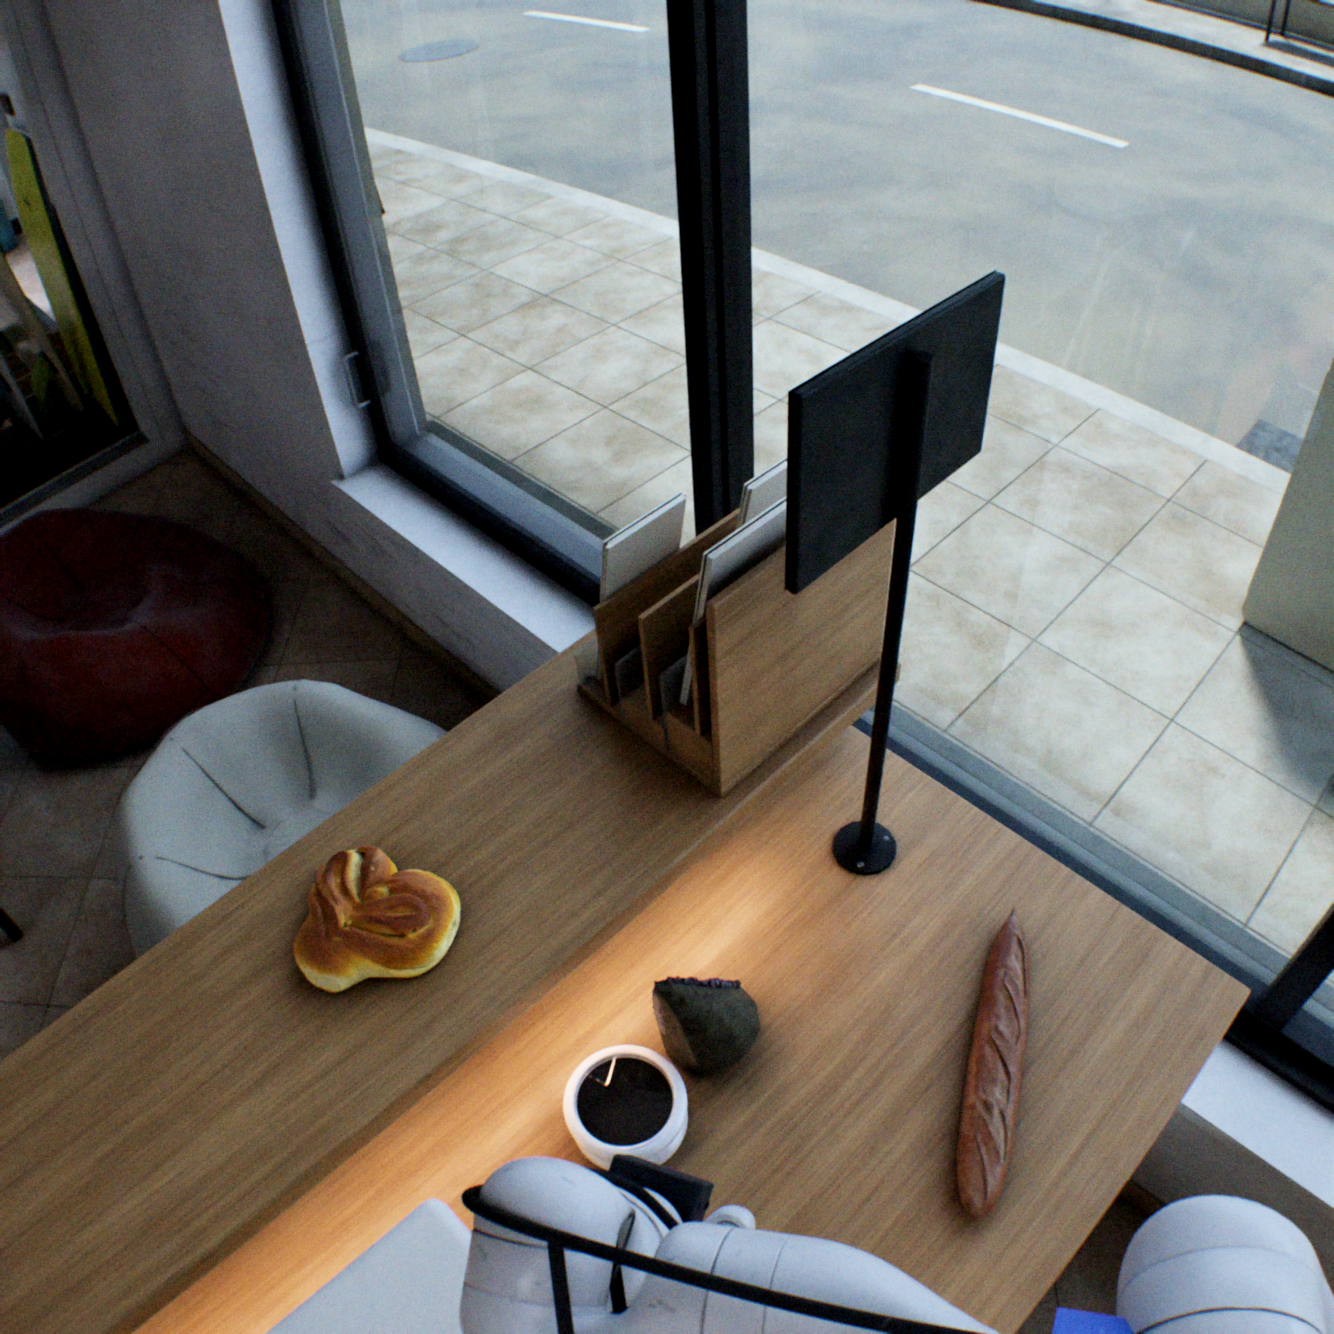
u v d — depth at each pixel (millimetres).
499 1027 893
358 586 2815
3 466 3287
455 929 929
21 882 2215
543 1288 437
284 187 1958
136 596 2632
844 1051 998
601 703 1110
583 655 1172
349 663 2669
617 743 1084
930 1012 1021
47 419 3407
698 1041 917
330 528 2749
